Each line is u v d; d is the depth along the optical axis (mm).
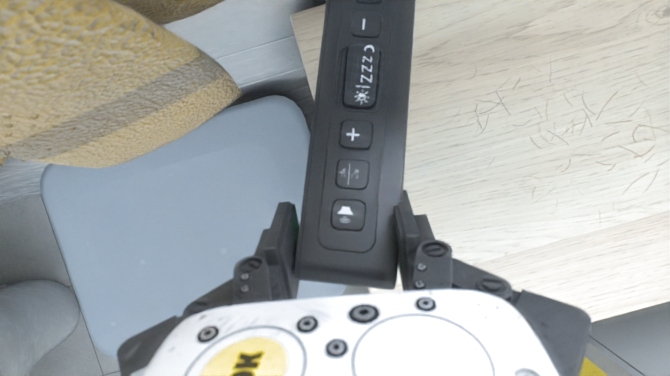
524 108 324
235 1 293
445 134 326
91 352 1223
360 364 85
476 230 332
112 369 1227
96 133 183
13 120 132
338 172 167
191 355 96
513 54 321
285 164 563
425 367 83
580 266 334
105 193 568
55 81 112
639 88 322
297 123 562
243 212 568
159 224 571
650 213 330
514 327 92
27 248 1199
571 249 333
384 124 171
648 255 333
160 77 154
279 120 560
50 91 117
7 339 854
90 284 581
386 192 165
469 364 83
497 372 81
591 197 329
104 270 577
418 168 329
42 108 130
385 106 173
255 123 560
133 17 108
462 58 321
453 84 323
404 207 159
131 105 170
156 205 569
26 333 947
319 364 86
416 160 328
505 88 323
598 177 328
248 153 561
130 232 572
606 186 328
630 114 323
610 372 935
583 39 319
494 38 320
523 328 92
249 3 303
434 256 133
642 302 336
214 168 564
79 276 581
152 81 155
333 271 161
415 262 130
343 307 105
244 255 573
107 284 579
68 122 158
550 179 328
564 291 336
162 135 225
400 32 181
